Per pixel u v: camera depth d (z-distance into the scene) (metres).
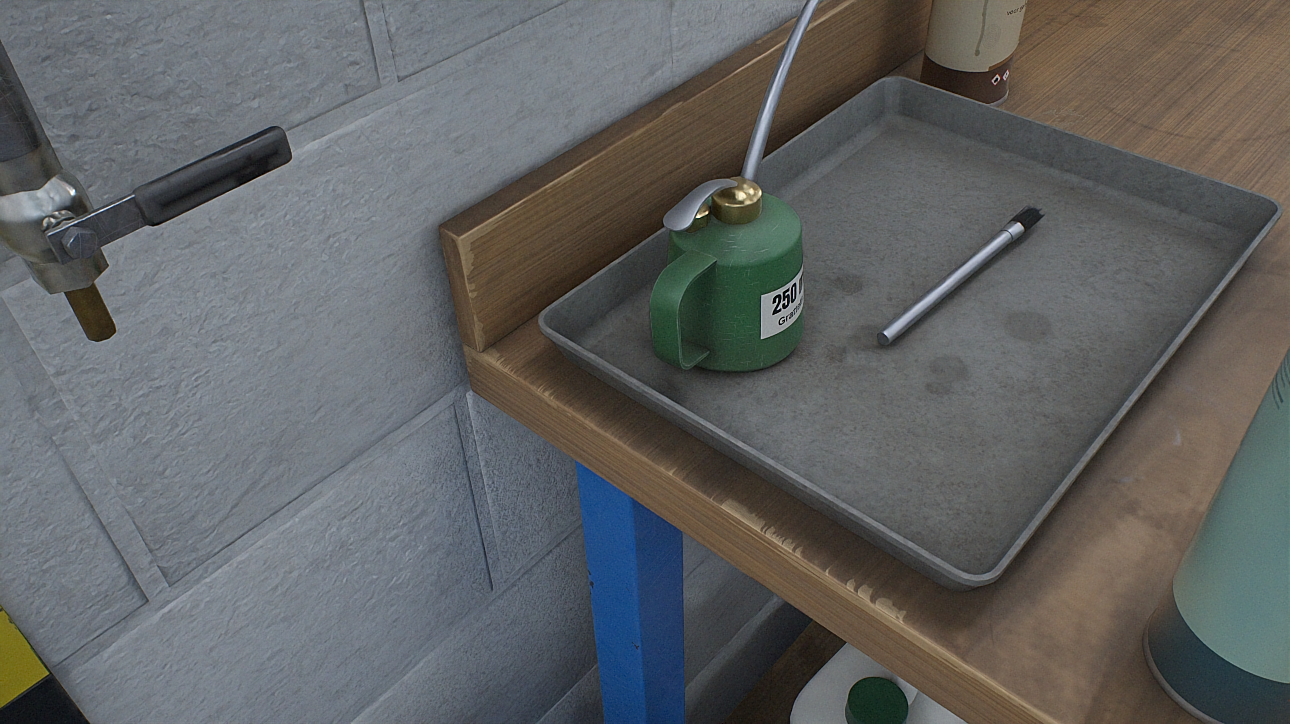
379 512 0.629
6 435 0.432
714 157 0.684
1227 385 0.554
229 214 0.463
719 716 1.287
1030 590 0.463
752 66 0.671
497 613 0.783
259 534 0.565
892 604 0.460
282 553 0.582
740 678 1.285
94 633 0.508
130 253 0.436
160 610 0.536
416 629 0.711
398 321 0.573
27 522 0.456
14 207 0.321
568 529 0.813
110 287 0.436
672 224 0.488
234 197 0.462
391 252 0.546
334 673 0.664
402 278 0.561
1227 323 0.590
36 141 0.316
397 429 0.612
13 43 0.371
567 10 0.569
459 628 0.756
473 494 0.698
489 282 0.570
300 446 0.558
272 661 0.615
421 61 0.508
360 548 0.630
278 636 0.610
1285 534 0.348
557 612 0.854
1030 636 0.446
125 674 0.536
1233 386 0.553
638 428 0.544
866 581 0.469
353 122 0.495
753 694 1.142
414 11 0.492
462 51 0.526
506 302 0.588
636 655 0.769
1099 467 0.515
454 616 0.740
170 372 0.476
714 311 0.543
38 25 0.374
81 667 0.515
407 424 0.617
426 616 0.714
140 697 0.550
